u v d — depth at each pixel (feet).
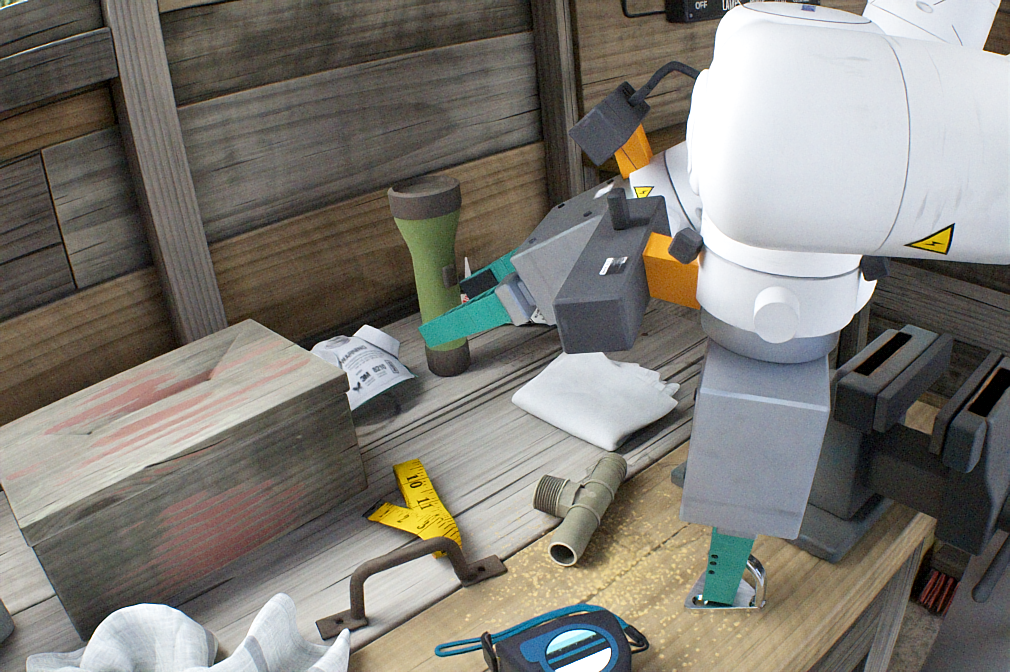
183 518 1.635
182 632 1.385
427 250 2.256
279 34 2.441
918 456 1.480
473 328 1.943
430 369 2.465
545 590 1.591
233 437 1.664
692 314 4.300
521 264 1.821
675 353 2.422
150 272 2.391
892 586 1.984
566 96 3.071
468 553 1.720
